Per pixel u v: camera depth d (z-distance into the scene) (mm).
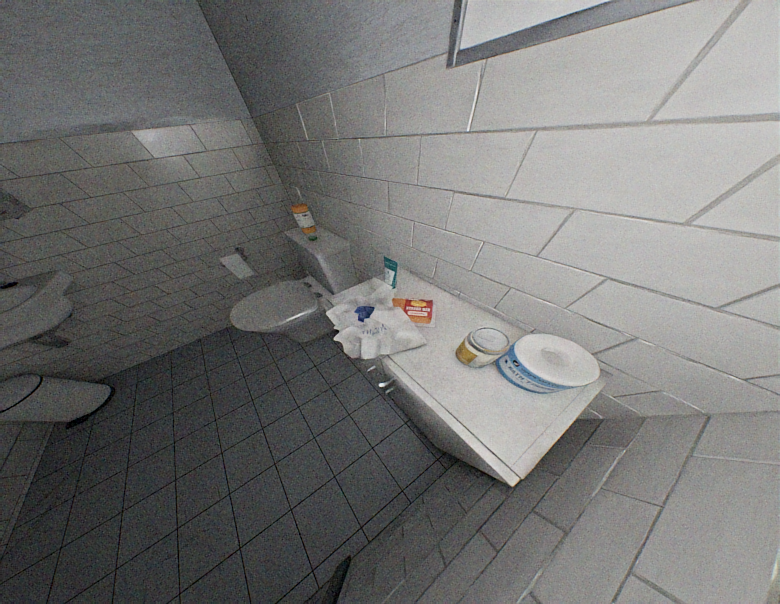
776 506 184
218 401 1136
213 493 841
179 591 664
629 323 306
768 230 182
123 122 702
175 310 1264
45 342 836
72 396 1065
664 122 188
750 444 238
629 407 395
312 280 1308
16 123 607
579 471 370
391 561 515
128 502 846
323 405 1063
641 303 281
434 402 369
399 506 760
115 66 625
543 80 224
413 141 382
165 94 706
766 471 209
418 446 892
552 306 382
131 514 817
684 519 218
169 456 957
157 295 1147
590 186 247
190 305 1292
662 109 184
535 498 383
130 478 907
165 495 851
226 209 1034
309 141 647
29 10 516
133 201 845
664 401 339
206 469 905
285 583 656
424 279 647
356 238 832
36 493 900
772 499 189
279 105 648
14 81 565
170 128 762
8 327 668
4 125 600
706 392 289
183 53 670
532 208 306
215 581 672
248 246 1224
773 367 229
